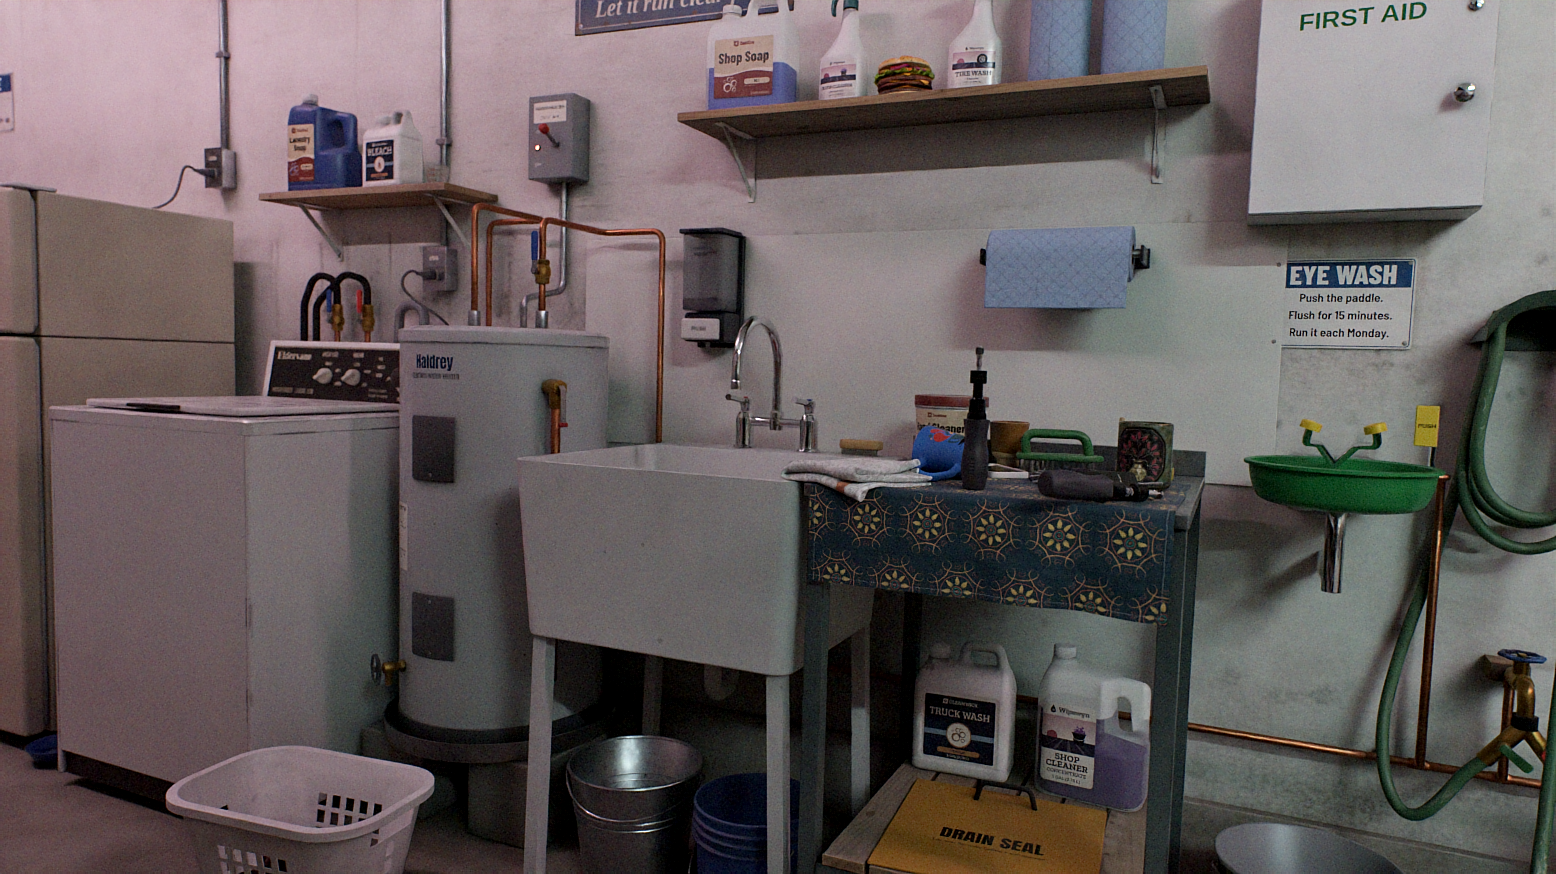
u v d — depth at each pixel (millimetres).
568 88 2580
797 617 1695
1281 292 1921
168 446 2163
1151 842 1442
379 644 2406
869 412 2283
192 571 2153
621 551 1791
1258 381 1946
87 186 3415
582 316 2602
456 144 2743
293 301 3038
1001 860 1644
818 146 2303
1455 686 1843
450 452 2114
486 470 2119
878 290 2258
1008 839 1717
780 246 2352
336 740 2306
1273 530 1953
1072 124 2067
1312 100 1754
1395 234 1842
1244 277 1946
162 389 2847
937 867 1614
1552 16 1729
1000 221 2139
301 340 2907
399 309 2767
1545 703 1788
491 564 2136
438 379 2119
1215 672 2012
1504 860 1815
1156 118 1903
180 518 2160
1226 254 1957
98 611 2297
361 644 2356
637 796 1911
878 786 2303
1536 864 1540
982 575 1505
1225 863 1621
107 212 2684
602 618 1826
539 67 2614
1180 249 1991
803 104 2098
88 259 2647
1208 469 1992
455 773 2351
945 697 1994
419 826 2239
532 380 2133
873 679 2320
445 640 2146
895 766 2282
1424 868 1858
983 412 1575
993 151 2137
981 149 2148
